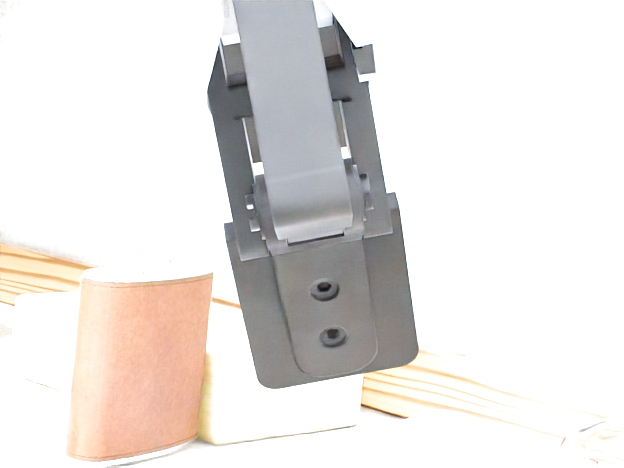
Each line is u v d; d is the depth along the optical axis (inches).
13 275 49.52
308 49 9.60
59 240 49.08
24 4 50.03
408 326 12.43
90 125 48.12
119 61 10.20
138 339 32.50
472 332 39.24
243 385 35.41
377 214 11.19
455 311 39.56
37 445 33.71
